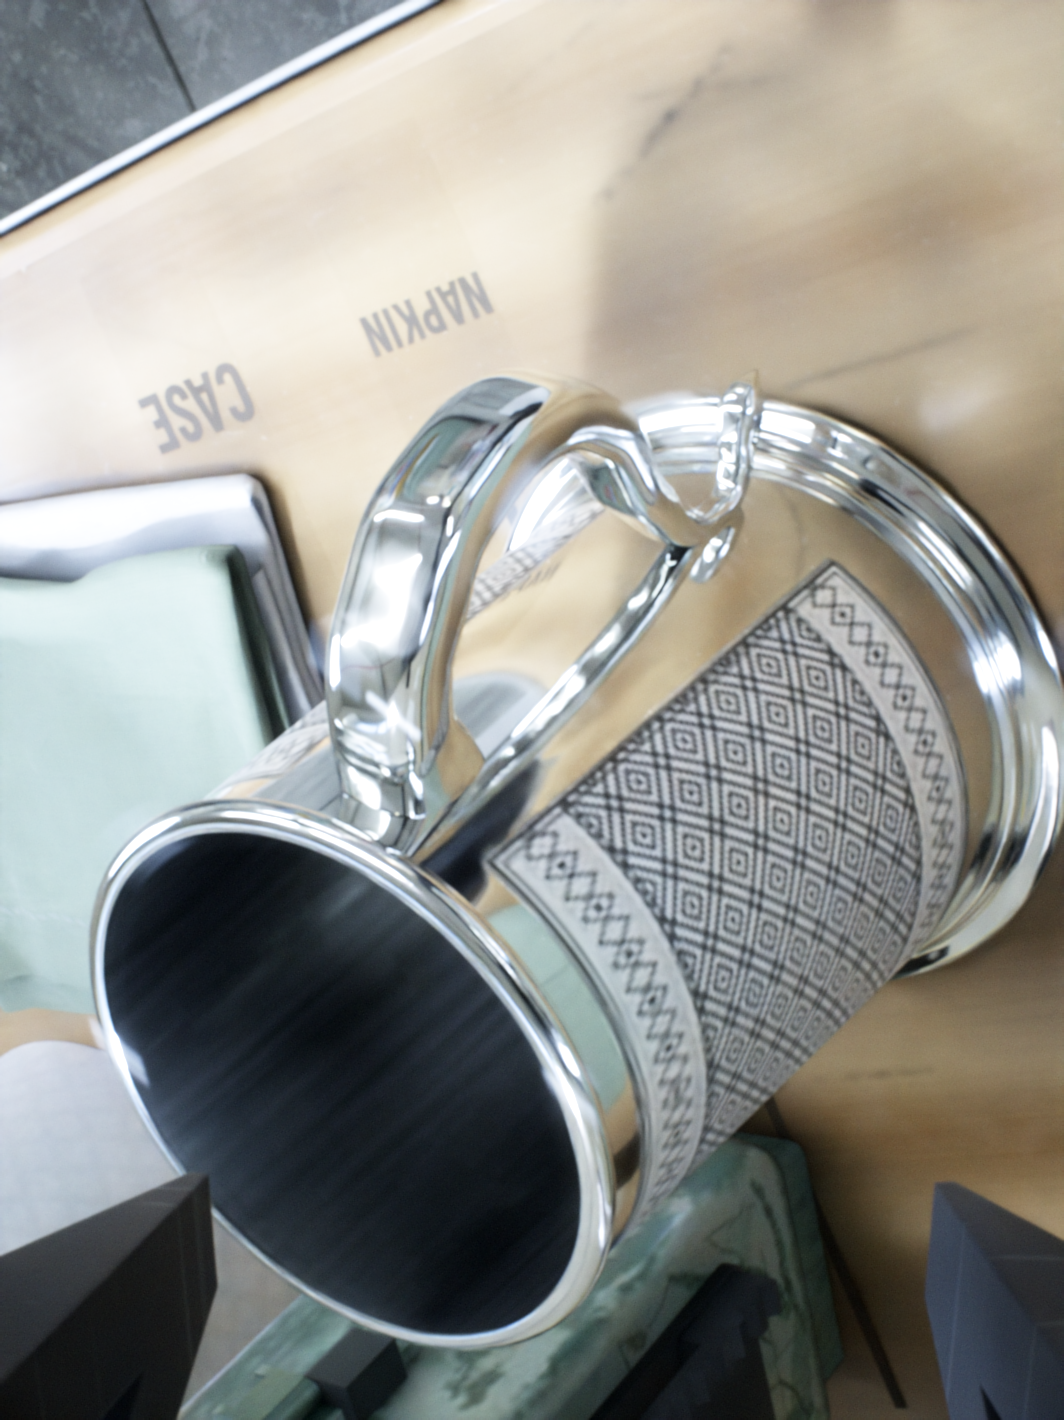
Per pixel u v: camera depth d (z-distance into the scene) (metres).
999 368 0.319
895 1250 0.409
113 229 0.406
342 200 0.373
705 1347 0.362
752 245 0.333
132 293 0.410
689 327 0.346
